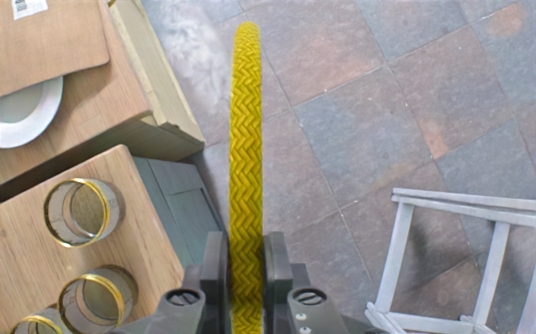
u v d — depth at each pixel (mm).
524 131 1429
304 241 1460
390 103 1472
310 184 1472
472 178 1433
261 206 158
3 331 600
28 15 614
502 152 1431
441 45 1474
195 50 1532
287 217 1469
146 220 597
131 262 595
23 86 603
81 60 605
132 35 872
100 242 599
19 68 605
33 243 606
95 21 616
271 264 141
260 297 161
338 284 1441
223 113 1509
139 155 1022
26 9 617
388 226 1443
